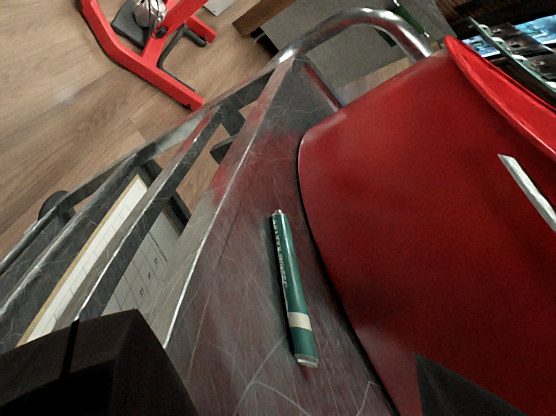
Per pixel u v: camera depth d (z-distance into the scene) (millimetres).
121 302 438
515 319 166
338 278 212
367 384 205
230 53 1763
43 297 403
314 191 230
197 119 446
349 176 213
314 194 229
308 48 414
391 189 192
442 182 176
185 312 144
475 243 169
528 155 161
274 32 1897
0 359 53
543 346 164
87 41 1190
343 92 2482
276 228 202
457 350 181
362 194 203
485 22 5388
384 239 193
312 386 182
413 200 184
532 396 170
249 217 199
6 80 942
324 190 224
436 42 4594
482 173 168
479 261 169
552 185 157
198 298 149
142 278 460
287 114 290
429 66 215
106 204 473
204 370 152
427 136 186
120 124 1090
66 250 425
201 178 1184
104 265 247
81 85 1077
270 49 2101
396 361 200
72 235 424
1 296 624
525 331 165
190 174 1162
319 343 194
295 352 178
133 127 1115
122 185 500
